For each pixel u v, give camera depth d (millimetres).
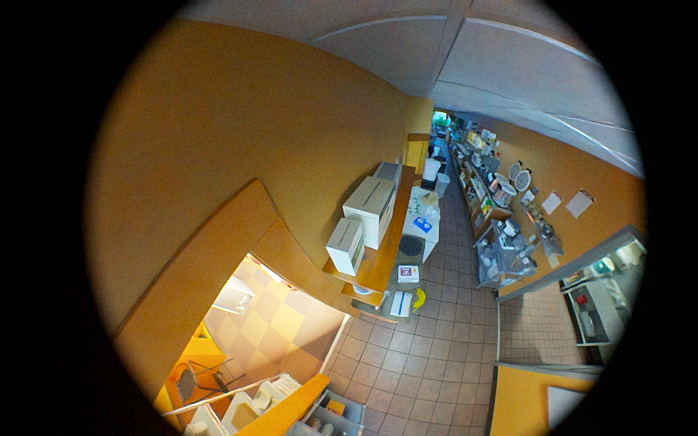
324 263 493
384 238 565
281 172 233
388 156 1090
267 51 93
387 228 600
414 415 651
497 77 183
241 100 108
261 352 1194
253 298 1790
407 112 1557
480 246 2105
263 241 209
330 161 380
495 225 1682
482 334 1240
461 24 65
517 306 1340
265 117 156
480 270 1782
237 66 75
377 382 1036
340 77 269
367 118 521
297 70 157
